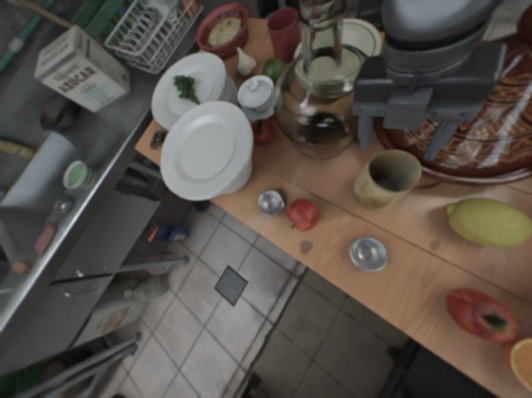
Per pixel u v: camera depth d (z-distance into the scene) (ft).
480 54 0.533
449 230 1.142
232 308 4.275
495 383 0.932
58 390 3.385
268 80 1.623
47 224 2.362
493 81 0.497
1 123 2.731
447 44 0.491
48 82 2.191
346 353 3.436
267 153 1.676
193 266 4.854
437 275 1.105
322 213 1.396
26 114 2.879
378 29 2.163
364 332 3.434
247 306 4.185
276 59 1.634
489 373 0.946
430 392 2.720
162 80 1.907
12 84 2.656
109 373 4.810
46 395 3.246
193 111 1.424
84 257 2.611
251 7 5.257
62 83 2.239
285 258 4.198
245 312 4.166
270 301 4.064
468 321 0.897
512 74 0.799
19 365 2.566
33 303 2.304
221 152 1.292
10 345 2.362
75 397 4.204
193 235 5.095
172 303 4.769
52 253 2.227
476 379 0.955
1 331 2.168
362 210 1.319
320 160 1.507
